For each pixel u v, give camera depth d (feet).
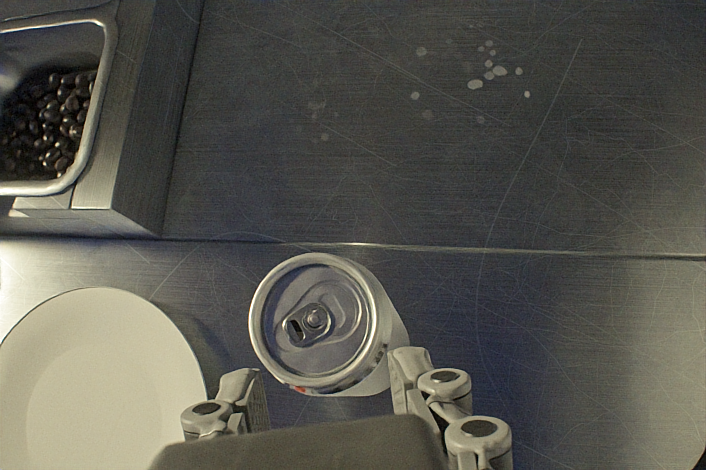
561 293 1.230
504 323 1.238
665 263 1.201
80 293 1.396
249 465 0.174
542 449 1.152
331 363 0.787
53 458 1.332
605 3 1.396
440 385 0.489
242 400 0.523
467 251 1.299
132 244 1.474
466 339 1.245
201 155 1.504
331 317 0.805
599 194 1.271
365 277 0.795
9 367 1.394
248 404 0.521
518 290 1.251
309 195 1.411
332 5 1.554
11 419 1.370
